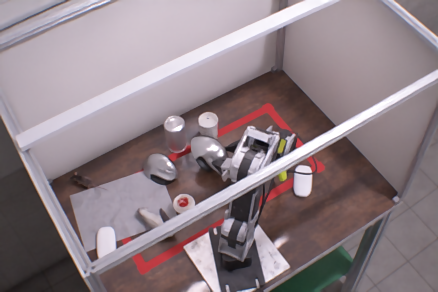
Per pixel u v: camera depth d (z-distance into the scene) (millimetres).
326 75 1851
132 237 1720
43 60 1476
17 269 2423
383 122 1688
